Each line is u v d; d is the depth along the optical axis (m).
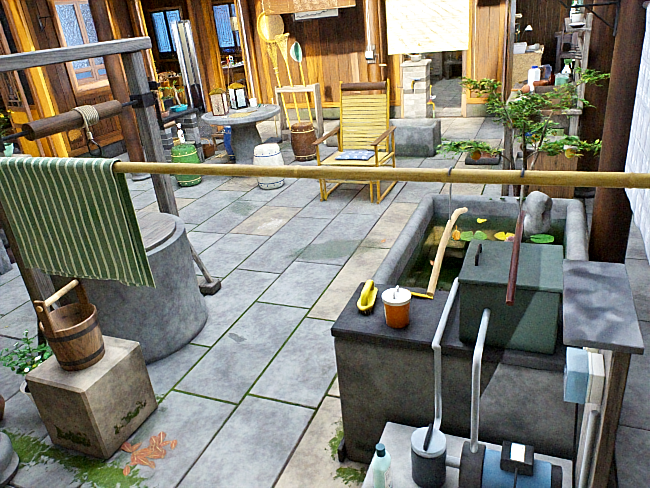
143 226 3.080
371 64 6.657
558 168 3.909
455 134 6.953
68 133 6.926
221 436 2.356
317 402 2.497
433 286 0.825
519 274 1.628
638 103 1.953
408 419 1.939
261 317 3.245
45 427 2.521
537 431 1.743
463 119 7.726
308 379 2.658
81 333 2.181
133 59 3.007
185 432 2.400
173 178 6.327
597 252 2.722
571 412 1.662
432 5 6.178
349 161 4.892
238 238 4.429
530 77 4.965
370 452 2.092
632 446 2.088
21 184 1.331
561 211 2.892
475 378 1.454
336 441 2.262
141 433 2.420
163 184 3.327
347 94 8.369
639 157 1.834
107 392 2.247
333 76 8.330
